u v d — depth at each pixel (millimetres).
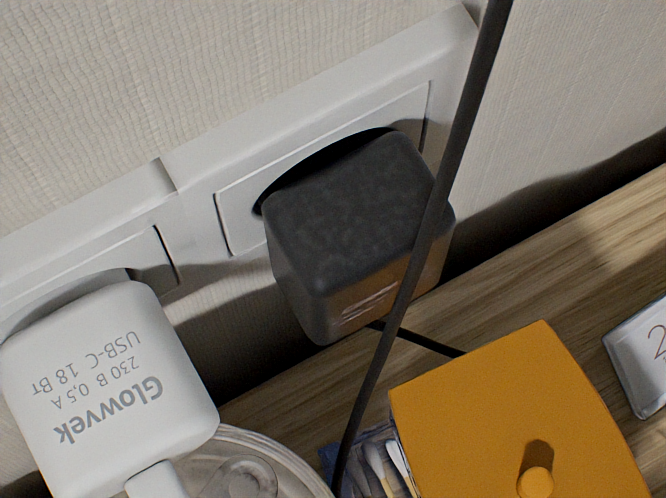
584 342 505
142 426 312
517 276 511
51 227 296
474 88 212
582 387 424
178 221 316
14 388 318
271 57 284
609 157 548
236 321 471
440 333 505
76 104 256
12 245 295
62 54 236
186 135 298
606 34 394
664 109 522
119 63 250
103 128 272
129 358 315
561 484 416
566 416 421
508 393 423
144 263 331
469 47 313
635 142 548
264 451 384
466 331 506
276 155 310
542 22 354
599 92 448
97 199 298
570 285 510
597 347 504
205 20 253
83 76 248
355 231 320
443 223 322
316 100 304
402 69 307
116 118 271
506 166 473
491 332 505
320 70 304
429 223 269
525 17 344
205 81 277
